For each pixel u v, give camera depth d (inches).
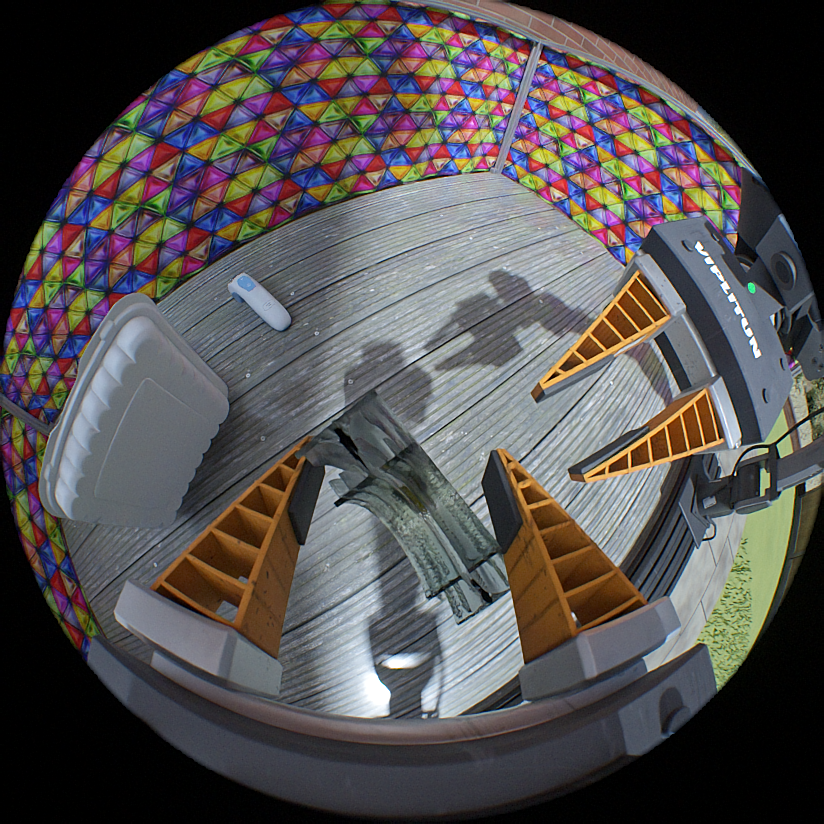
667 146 9.25
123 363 4.99
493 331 17.42
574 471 3.52
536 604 2.08
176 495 9.26
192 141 7.94
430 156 21.97
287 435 13.86
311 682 9.25
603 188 19.00
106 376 4.64
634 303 3.35
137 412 6.05
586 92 10.67
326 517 12.72
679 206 13.13
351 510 12.98
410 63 10.06
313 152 15.34
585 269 21.65
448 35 7.19
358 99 12.39
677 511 12.78
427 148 20.50
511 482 3.18
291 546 2.61
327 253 18.56
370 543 12.53
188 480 9.94
